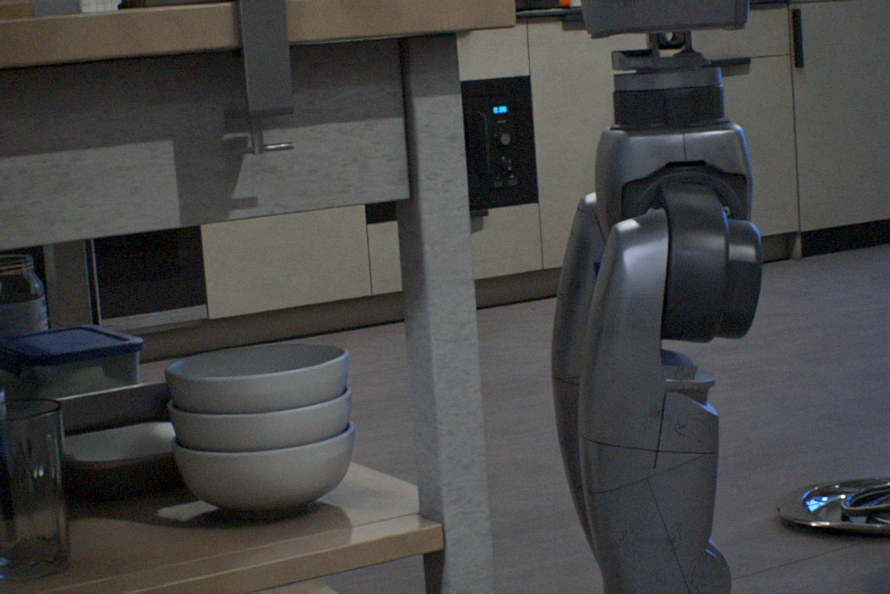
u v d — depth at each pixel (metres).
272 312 5.213
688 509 1.309
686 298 1.278
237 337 5.164
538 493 3.321
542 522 3.122
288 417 1.297
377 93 1.255
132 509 1.399
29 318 1.930
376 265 5.297
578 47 5.587
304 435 1.308
